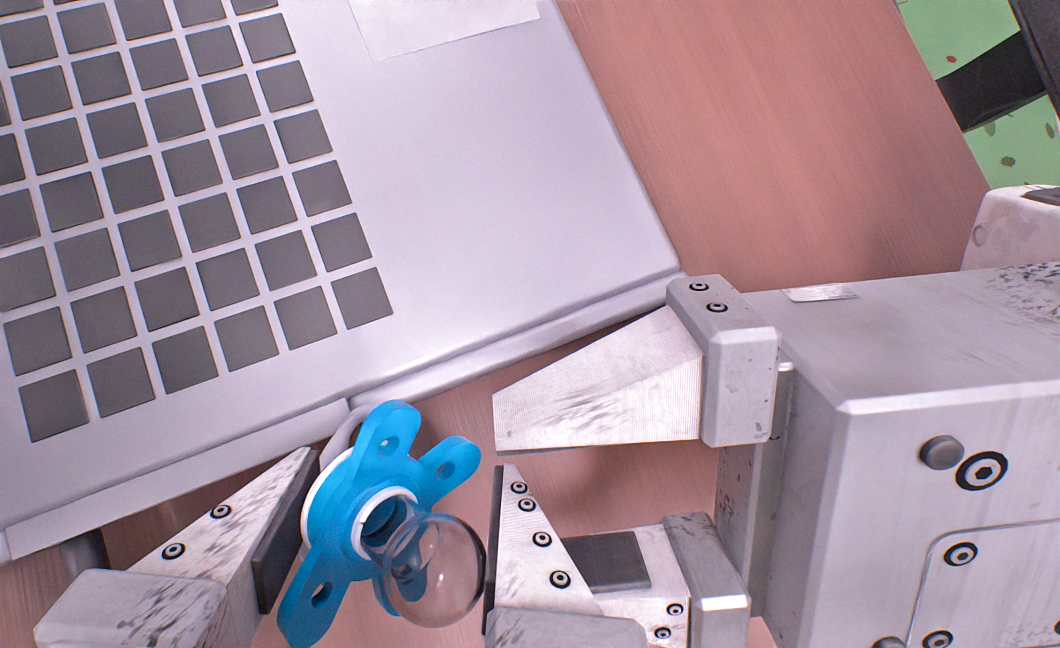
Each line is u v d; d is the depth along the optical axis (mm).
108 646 71
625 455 195
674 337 105
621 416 103
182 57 191
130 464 160
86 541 157
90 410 162
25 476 156
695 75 236
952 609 107
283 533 110
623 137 224
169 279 172
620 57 233
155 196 178
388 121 195
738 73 239
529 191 195
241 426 166
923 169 239
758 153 230
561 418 103
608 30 235
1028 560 103
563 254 191
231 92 189
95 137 180
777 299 122
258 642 168
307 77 195
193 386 167
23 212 172
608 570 126
